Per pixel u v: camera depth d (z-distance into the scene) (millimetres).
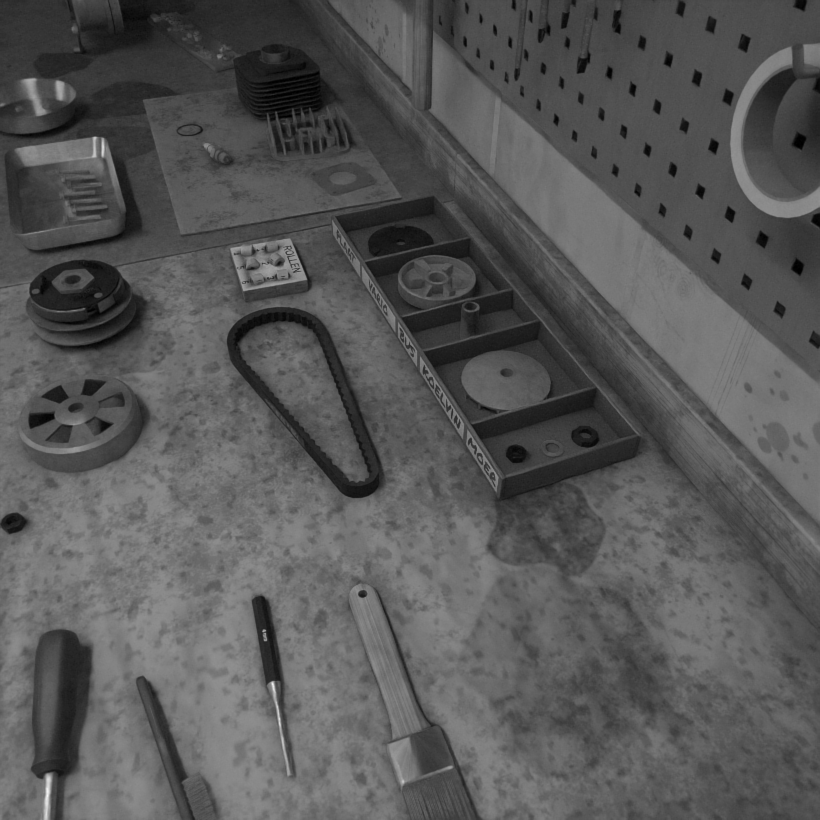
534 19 819
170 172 1182
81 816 551
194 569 693
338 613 663
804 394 629
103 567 694
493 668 629
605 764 578
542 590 680
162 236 1067
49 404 794
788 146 555
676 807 558
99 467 776
